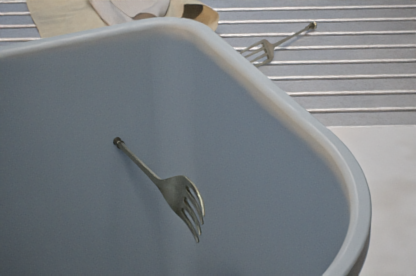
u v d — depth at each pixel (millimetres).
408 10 1487
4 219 806
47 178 809
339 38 1414
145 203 851
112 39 793
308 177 682
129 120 821
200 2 1431
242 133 754
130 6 1473
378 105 1262
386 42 1403
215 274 837
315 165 671
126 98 814
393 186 1110
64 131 802
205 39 782
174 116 830
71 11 1488
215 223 821
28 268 828
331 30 1435
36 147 797
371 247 1022
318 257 685
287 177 706
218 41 775
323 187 665
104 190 832
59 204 820
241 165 764
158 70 816
